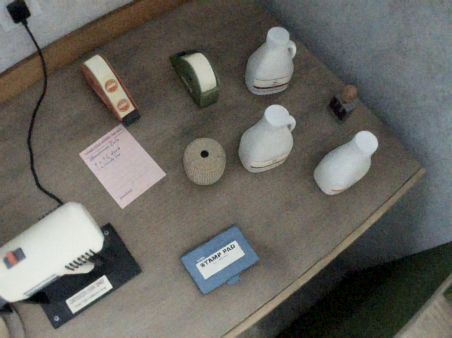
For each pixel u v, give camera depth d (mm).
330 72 781
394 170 693
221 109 732
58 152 683
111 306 576
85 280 585
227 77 764
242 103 739
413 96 701
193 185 666
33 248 380
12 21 593
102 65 648
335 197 666
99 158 679
